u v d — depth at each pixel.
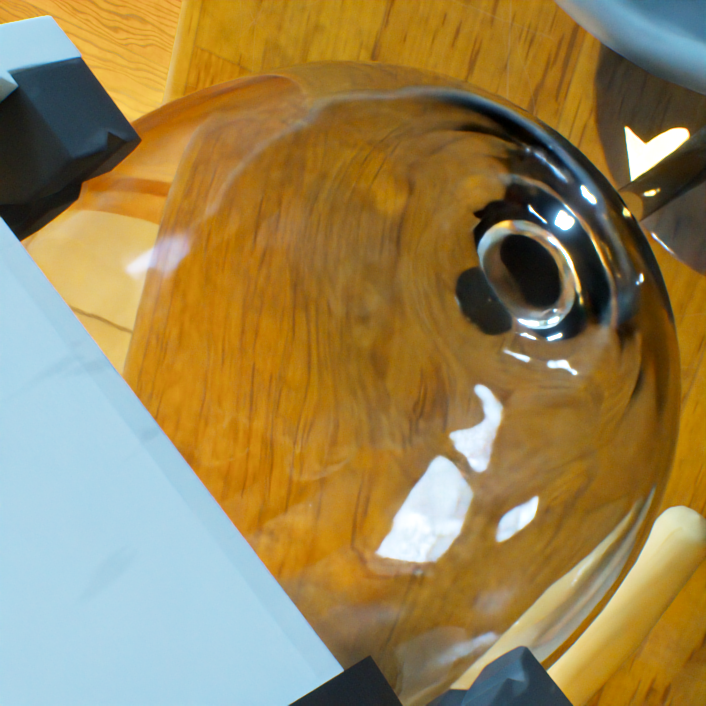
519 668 0.187
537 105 0.392
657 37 0.267
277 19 0.417
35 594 0.121
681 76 0.267
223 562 0.139
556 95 0.389
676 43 0.266
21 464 0.128
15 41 0.181
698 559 0.386
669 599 0.391
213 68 0.430
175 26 1.572
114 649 0.124
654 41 0.267
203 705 0.128
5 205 0.182
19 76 0.178
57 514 0.128
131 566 0.131
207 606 0.135
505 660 0.191
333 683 0.136
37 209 0.191
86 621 0.124
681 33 0.267
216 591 0.136
